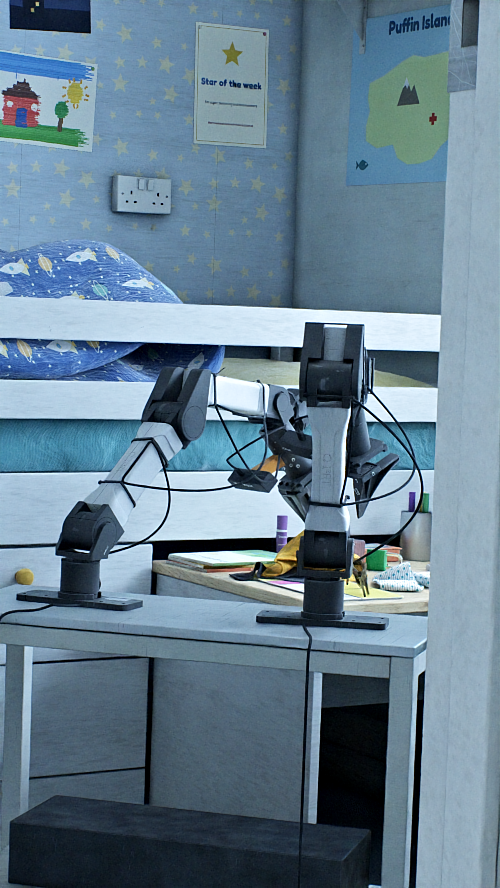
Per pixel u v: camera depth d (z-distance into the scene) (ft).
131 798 12.103
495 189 3.115
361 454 10.634
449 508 3.285
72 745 11.864
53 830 9.950
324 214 15.855
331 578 9.731
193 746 11.704
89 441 11.845
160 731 12.064
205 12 15.663
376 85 15.206
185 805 11.790
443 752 3.299
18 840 10.009
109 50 15.249
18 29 14.841
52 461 11.739
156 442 10.452
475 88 3.220
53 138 15.051
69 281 12.233
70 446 11.785
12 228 14.935
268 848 9.678
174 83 15.565
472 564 3.166
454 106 3.273
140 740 12.106
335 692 12.711
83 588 10.083
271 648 9.373
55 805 10.377
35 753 11.739
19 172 14.931
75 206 15.195
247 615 9.981
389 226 15.063
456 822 3.202
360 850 9.893
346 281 15.578
